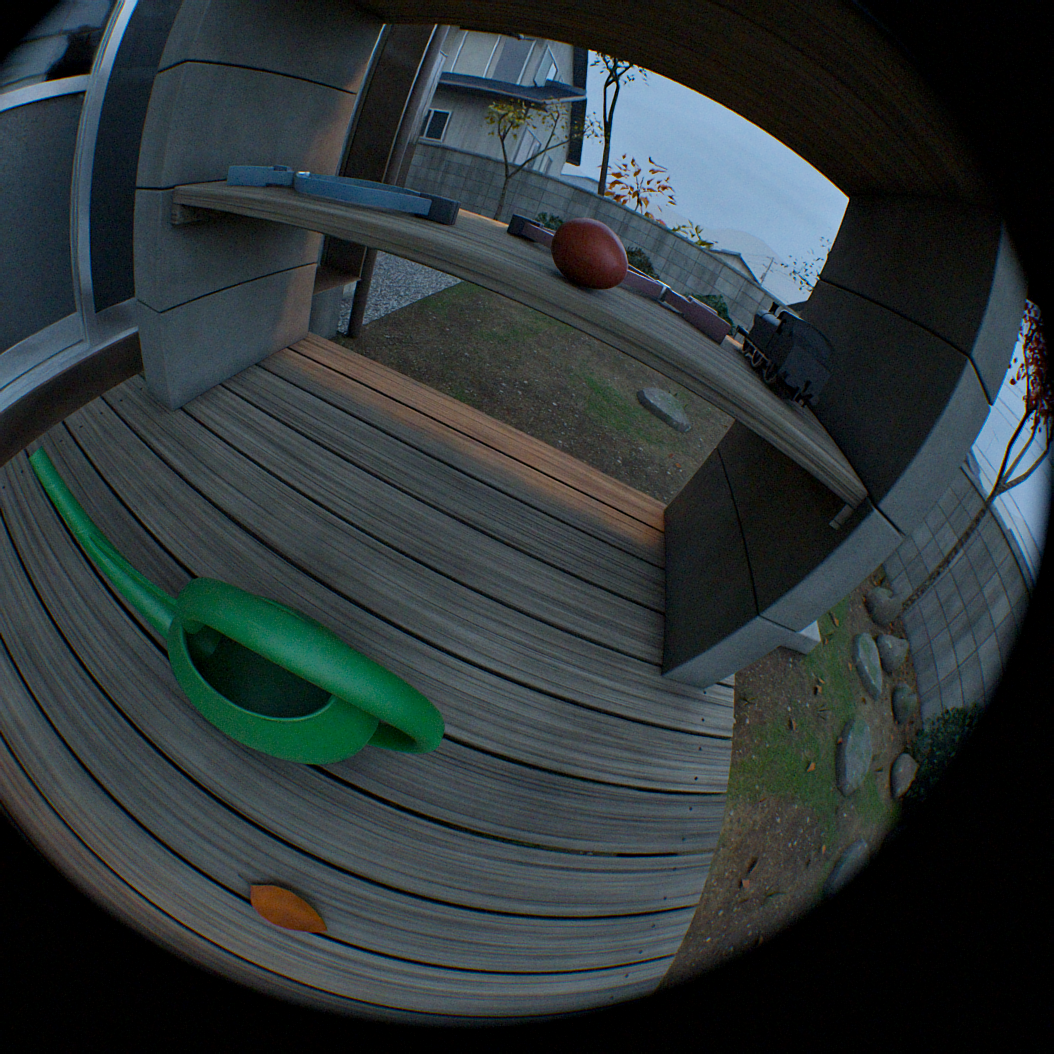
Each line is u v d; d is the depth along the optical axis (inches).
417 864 7.60
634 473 57.68
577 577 21.74
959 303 3.68
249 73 11.61
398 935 4.29
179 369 20.40
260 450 21.75
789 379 10.66
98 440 17.14
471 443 28.44
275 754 7.14
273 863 5.92
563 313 10.74
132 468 17.03
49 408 16.61
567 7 9.69
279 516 18.80
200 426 21.41
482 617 17.92
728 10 4.27
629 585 21.91
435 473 24.92
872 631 40.93
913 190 4.77
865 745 17.48
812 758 20.14
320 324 57.18
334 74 16.61
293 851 6.72
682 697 15.95
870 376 9.87
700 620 16.67
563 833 9.45
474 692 14.68
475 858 8.19
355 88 19.17
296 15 10.28
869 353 10.08
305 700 12.13
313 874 6.09
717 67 9.20
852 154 7.37
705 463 25.11
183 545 15.30
